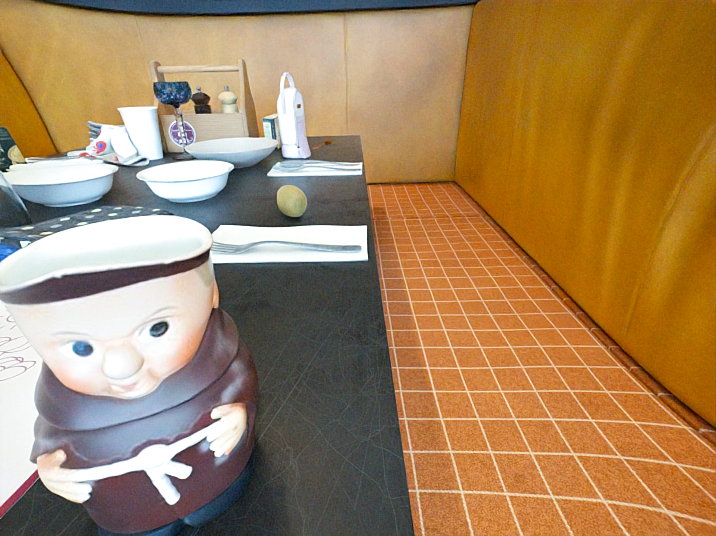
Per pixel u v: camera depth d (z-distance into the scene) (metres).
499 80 1.225
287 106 0.920
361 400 0.245
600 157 0.733
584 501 0.489
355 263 0.422
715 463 0.545
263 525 0.180
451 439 0.563
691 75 0.576
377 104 1.679
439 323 0.820
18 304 0.122
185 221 0.175
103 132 1.073
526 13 1.055
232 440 0.169
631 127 0.660
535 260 1.028
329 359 0.280
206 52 1.601
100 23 1.577
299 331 0.312
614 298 0.714
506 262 1.066
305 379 0.263
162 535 0.173
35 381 0.273
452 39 1.567
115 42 1.598
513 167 1.131
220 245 0.461
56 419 0.139
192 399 0.151
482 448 0.549
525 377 0.670
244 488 0.192
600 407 0.611
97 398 0.137
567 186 0.847
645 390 0.641
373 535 0.175
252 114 1.140
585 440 0.560
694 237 0.559
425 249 1.171
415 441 0.561
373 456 0.209
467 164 1.592
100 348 0.130
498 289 0.936
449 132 1.730
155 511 0.163
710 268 0.539
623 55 0.687
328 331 0.311
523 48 1.057
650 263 0.624
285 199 0.542
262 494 0.193
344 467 0.204
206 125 1.066
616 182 0.692
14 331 0.328
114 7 1.518
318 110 1.692
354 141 1.203
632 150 0.656
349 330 0.311
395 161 1.793
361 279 0.388
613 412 0.603
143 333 0.134
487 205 1.376
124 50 1.608
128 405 0.138
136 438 0.144
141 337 0.134
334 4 1.490
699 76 0.567
